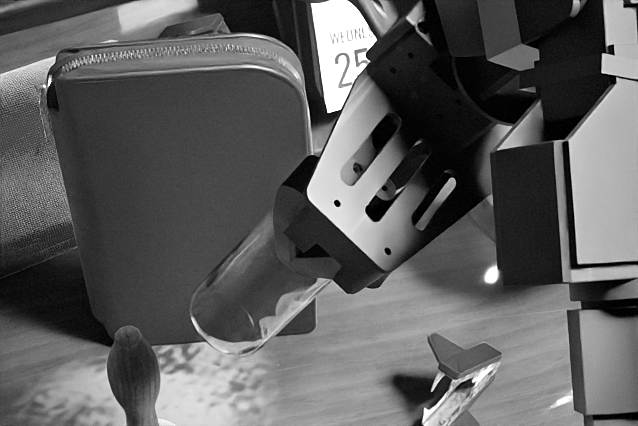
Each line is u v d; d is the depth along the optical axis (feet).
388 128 2.240
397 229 2.123
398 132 2.181
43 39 3.982
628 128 1.880
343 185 2.108
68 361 3.462
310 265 2.397
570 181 1.836
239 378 3.430
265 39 2.944
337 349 3.465
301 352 3.463
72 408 3.398
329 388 3.412
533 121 1.967
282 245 2.407
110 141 3.004
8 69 3.930
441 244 3.613
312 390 3.410
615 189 1.865
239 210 3.171
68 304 3.544
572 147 1.837
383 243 2.105
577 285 1.934
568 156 1.837
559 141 1.844
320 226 2.096
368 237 2.097
